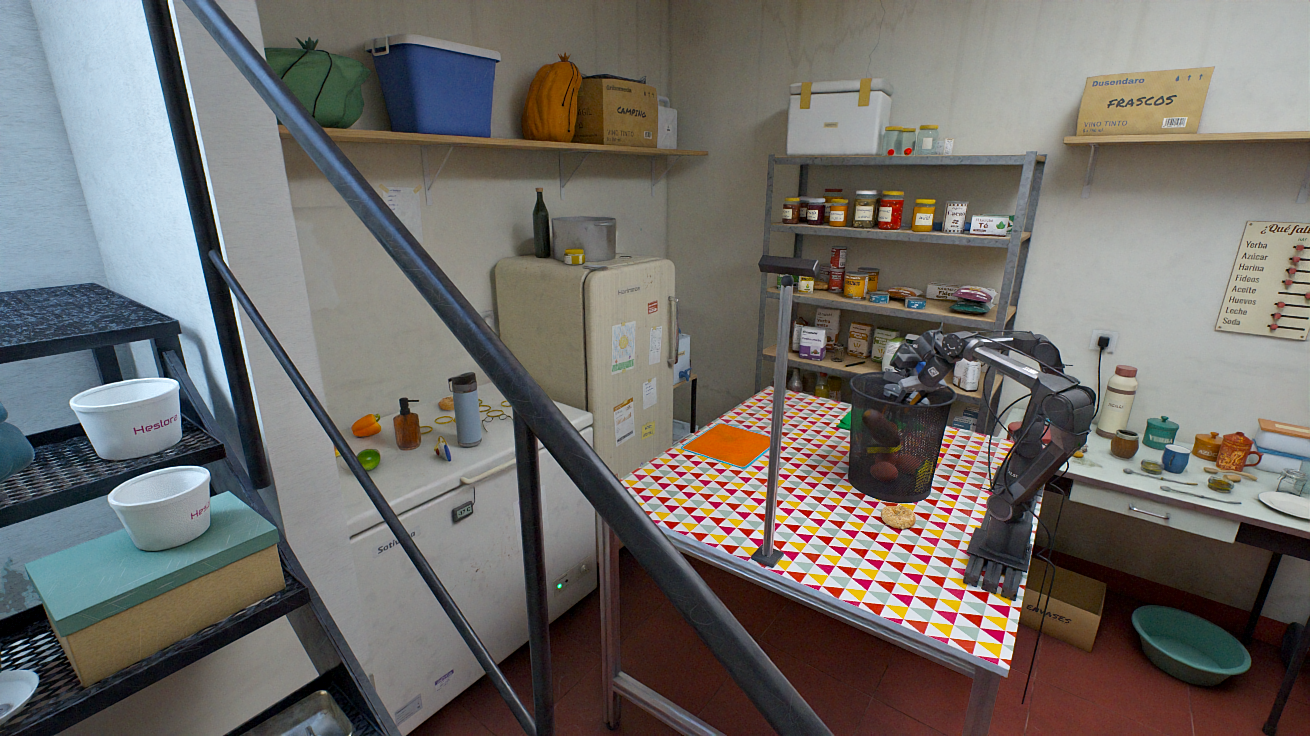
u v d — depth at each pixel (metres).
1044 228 2.474
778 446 1.346
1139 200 2.271
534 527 0.592
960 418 2.588
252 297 1.091
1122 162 2.275
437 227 2.399
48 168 1.505
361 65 1.808
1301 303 2.068
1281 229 2.054
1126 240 2.323
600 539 1.754
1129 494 2.026
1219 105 2.083
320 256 2.063
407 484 1.784
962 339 1.412
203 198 0.944
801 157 2.627
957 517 1.626
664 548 0.489
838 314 2.954
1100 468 2.135
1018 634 2.386
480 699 2.071
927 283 2.801
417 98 1.966
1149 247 2.286
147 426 1.018
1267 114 2.019
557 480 2.238
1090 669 2.220
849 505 1.680
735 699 2.080
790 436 2.119
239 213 1.050
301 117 0.677
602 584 1.800
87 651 0.785
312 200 2.010
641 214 3.413
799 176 3.012
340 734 0.928
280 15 1.839
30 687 0.776
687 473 1.851
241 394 1.039
